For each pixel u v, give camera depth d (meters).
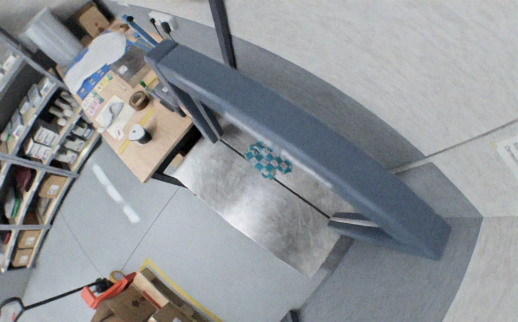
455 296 0.408
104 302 0.938
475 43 0.190
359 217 0.576
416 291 0.598
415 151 0.569
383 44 0.355
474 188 0.444
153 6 0.740
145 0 0.715
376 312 0.716
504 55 0.154
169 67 0.340
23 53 0.586
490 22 0.138
